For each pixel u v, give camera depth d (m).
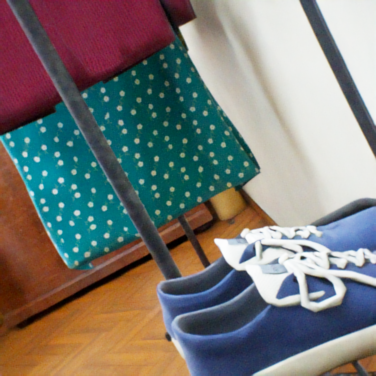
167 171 1.202
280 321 0.450
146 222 0.804
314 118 0.918
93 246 1.207
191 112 1.182
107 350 2.100
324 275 0.449
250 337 0.450
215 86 1.957
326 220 0.671
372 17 0.532
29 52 0.936
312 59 0.770
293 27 0.778
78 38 0.939
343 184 0.958
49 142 1.162
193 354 0.462
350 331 0.448
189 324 0.499
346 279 0.452
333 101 0.777
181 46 1.167
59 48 0.940
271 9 0.834
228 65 1.465
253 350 0.454
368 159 0.760
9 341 2.840
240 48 1.202
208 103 1.165
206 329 0.508
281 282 0.452
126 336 2.133
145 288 2.544
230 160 1.191
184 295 0.562
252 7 0.933
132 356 1.940
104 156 0.782
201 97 1.162
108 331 2.279
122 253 2.876
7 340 2.874
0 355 2.700
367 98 0.650
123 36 0.938
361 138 0.743
